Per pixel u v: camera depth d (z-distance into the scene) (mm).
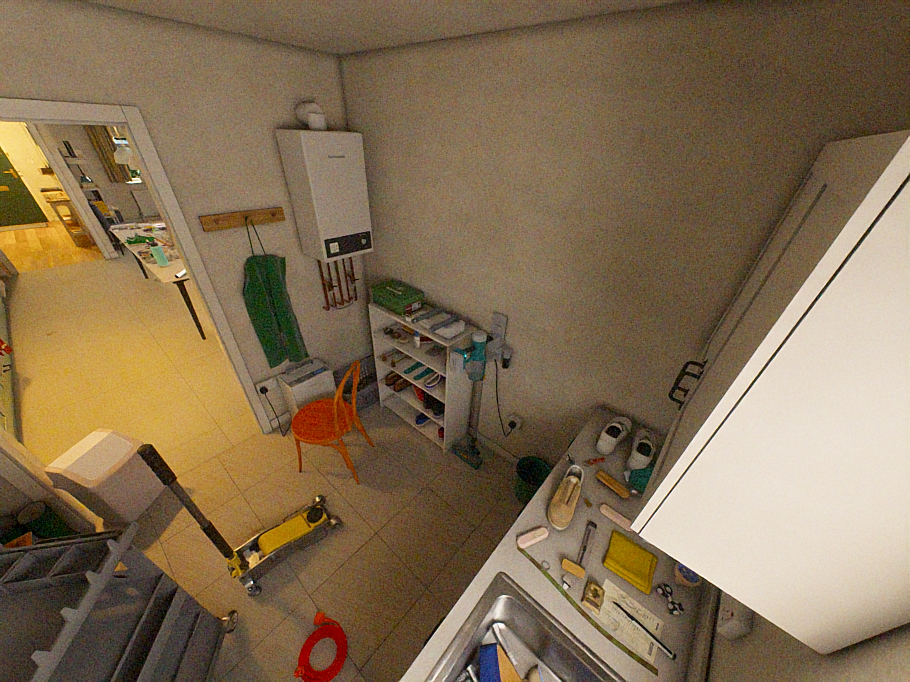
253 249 2037
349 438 2643
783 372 422
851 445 408
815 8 846
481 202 1735
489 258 1852
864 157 408
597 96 1221
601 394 1742
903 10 772
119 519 1988
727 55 975
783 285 517
